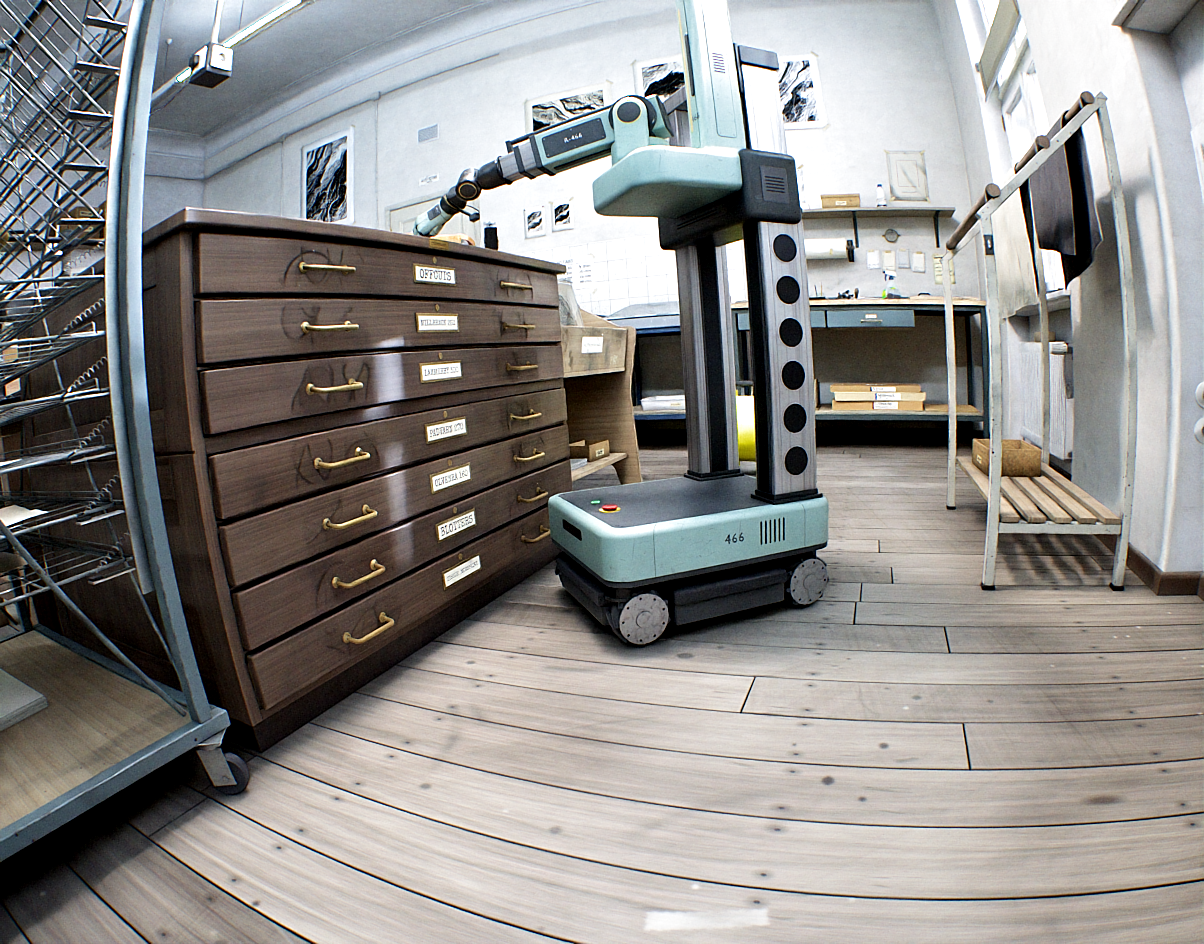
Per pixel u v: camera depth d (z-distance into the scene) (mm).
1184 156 1039
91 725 803
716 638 1439
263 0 3624
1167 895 480
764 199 1330
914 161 3891
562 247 4963
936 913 590
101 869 643
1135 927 459
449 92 4993
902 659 1236
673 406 4255
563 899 700
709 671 1285
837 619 1474
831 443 4234
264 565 989
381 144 5342
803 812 826
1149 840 580
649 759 999
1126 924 469
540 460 1894
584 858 776
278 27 4126
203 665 990
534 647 1456
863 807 814
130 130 656
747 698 1164
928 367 4214
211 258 844
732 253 4522
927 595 1548
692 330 1734
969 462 2221
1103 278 1645
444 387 1457
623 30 4358
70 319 977
